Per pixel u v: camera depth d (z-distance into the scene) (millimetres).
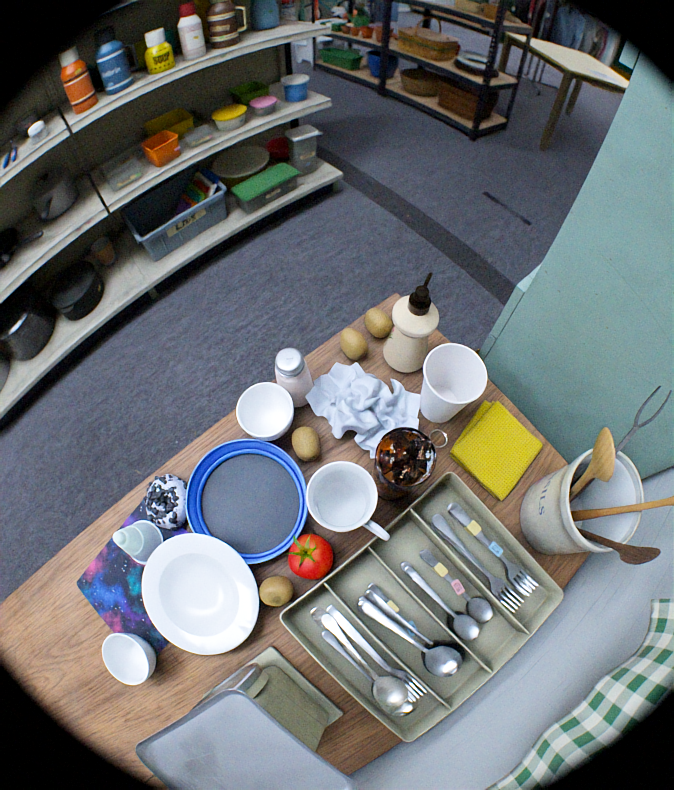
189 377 1477
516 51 3720
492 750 276
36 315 1240
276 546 527
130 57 963
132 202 1469
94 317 1404
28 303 1187
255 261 1724
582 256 441
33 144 764
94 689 398
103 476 1296
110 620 458
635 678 159
